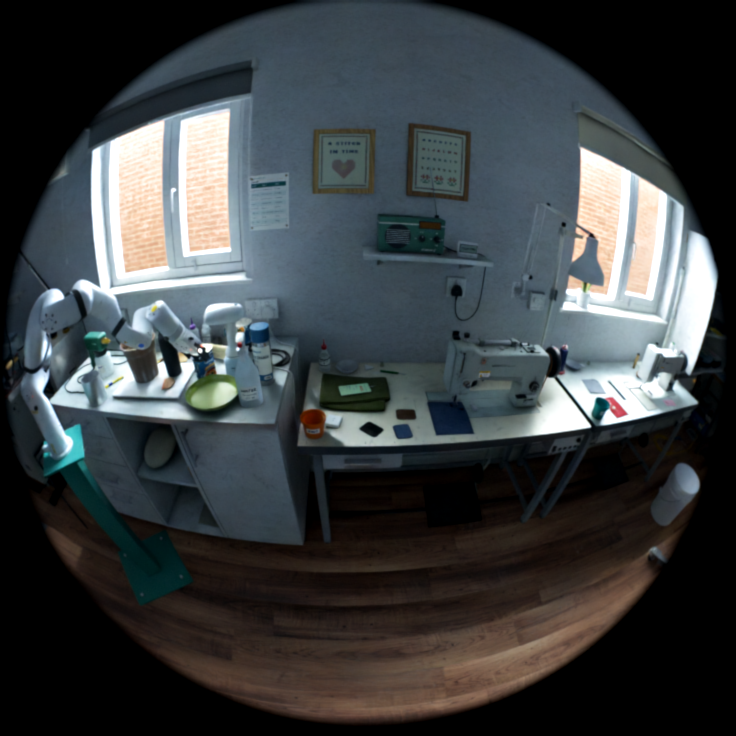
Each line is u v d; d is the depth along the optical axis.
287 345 1.417
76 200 1.033
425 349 1.590
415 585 1.301
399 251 1.217
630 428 1.223
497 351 1.183
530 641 0.917
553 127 1.032
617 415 1.207
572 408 1.276
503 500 1.643
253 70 0.855
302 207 1.239
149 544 1.300
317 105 1.015
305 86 0.963
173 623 0.939
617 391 1.377
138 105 0.848
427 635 1.050
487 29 0.770
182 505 1.504
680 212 1.171
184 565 1.256
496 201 1.242
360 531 1.591
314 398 1.334
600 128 0.974
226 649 0.899
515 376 1.212
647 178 1.070
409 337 1.555
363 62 0.913
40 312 0.523
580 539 1.390
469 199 1.241
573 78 0.853
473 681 0.788
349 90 0.986
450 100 1.009
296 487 1.344
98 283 1.293
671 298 1.468
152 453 1.223
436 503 1.632
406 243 1.199
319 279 1.398
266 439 1.054
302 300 1.441
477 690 0.737
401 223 1.162
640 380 1.476
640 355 1.685
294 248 1.324
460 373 1.151
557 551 1.359
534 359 1.178
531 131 1.058
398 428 1.189
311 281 1.401
